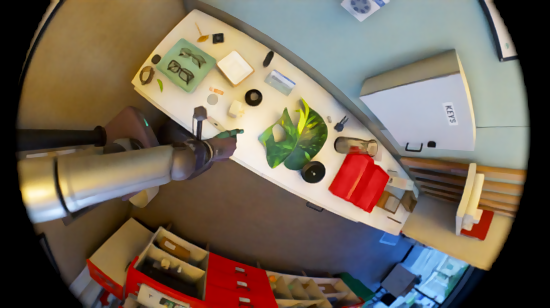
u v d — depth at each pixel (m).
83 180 0.090
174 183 1.324
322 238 1.716
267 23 0.454
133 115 0.394
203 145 0.333
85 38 0.175
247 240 1.491
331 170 0.694
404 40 0.229
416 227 0.809
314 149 0.618
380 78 0.367
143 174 0.183
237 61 0.561
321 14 0.316
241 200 1.482
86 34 0.170
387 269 2.306
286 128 0.562
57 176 0.053
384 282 2.146
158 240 1.025
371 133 0.757
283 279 1.253
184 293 0.543
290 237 1.609
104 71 0.350
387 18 0.214
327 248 1.745
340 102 0.712
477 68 0.104
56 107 0.158
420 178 0.724
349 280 1.626
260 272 1.201
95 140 0.310
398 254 2.366
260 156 0.617
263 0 0.357
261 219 1.529
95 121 0.413
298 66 0.647
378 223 0.805
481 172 0.209
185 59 0.538
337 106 0.700
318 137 0.606
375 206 0.784
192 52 0.544
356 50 0.362
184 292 0.551
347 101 0.666
